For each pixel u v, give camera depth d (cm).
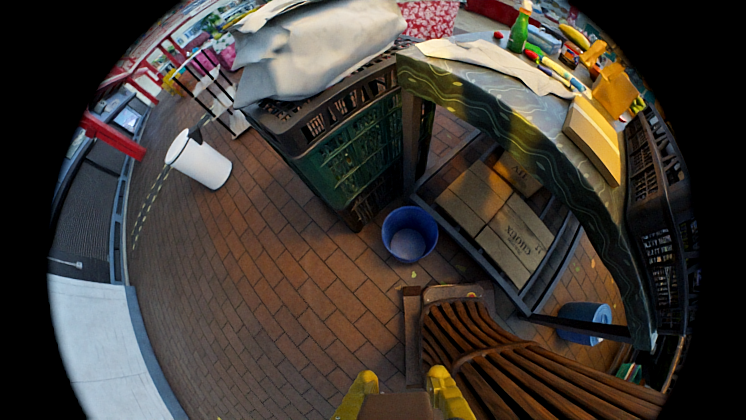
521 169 80.6
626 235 16.6
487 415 21.4
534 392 18.9
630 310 18.8
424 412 6.6
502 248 91.2
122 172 198.1
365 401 8.1
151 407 78.5
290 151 41.1
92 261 82.8
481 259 93.2
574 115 18.3
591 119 17.4
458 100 29.7
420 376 88.8
